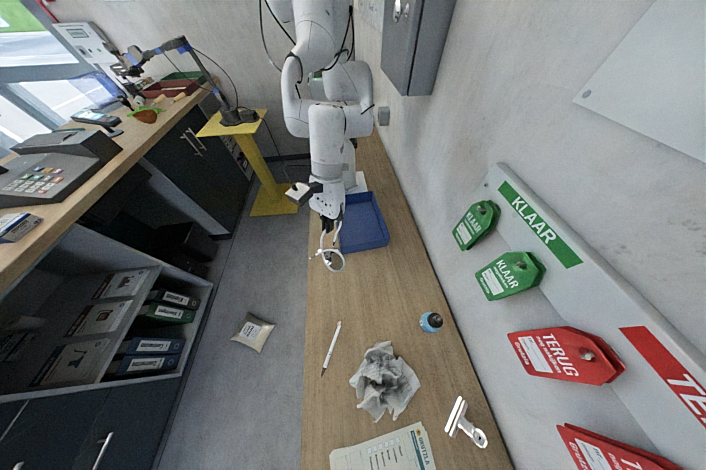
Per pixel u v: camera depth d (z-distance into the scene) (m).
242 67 1.692
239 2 1.390
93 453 0.696
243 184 1.975
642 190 0.161
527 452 0.315
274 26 1.513
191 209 1.377
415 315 0.504
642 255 0.165
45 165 0.761
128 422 0.807
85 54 1.456
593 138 0.187
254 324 1.263
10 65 1.502
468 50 0.338
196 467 0.923
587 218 0.199
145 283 0.969
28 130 1.863
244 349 1.220
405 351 0.455
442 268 0.536
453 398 0.402
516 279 0.257
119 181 0.883
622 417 0.191
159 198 1.255
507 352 0.332
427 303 0.522
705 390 0.134
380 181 0.846
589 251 0.195
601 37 0.174
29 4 1.277
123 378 1.045
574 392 0.232
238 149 2.002
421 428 0.374
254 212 1.930
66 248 0.813
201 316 1.248
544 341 0.228
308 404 0.400
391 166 0.914
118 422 0.775
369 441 0.365
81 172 0.789
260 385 1.108
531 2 0.228
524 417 0.312
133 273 0.991
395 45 0.473
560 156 0.217
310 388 0.416
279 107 1.997
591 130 0.188
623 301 0.170
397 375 0.397
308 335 0.479
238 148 2.014
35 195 0.686
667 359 0.149
